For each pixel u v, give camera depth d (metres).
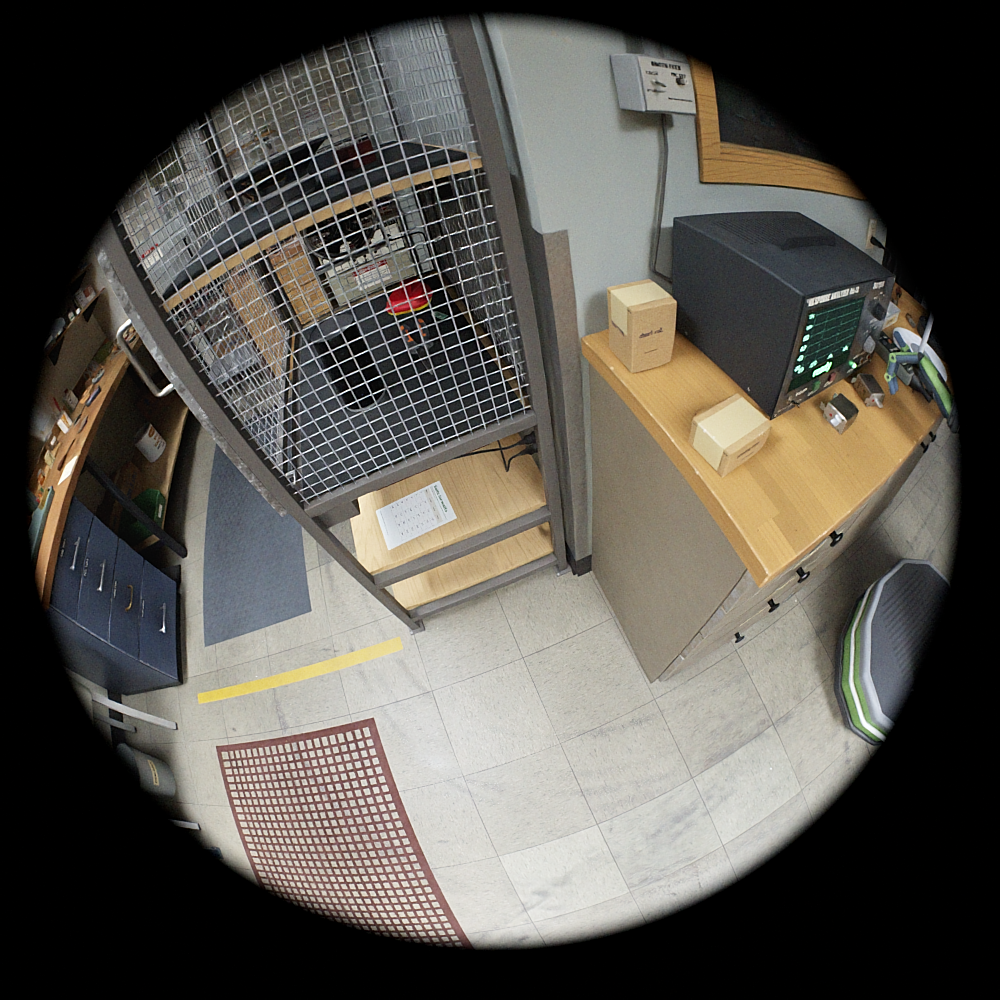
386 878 0.831
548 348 0.749
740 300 0.460
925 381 0.367
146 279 0.382
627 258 0.597
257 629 1.464
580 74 0.338
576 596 1.351
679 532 0.632
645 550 0.818
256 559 1.668
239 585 1.601
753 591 0.524
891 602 0.795
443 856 0.885
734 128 1.820
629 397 0.607
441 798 1.017
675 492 0.599
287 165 0.445
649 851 0.789
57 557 0.816
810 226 0.474
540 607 1.353
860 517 0.682
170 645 1.331
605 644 1.237
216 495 1.969
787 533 0.419
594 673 1.189
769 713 0.956
